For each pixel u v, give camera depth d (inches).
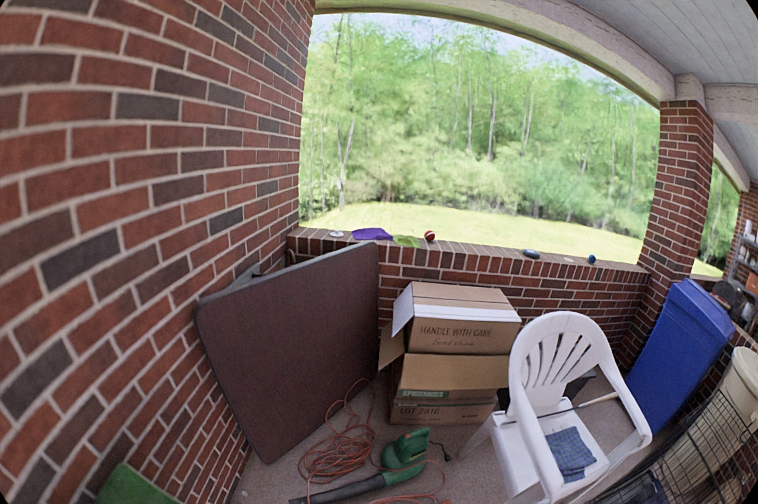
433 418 45.79
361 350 52.40
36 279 5.63
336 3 51.53
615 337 56.00
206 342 24.75
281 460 35.66
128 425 11.87
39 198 5.60
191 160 21.86
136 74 11.25
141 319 16.39
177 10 11.77
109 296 12.81
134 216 15.41
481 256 50.82
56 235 7.45
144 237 16.80
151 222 17.53
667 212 41.20
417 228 261.99
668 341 30.36
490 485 31.42
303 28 39.89
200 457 21.09
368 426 45.47
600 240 373.63
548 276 51.16
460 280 53.00
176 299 21.60
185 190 21.82
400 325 41.42
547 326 30.13
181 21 13.13
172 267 20.96
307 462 36.37
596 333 29.56
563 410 30.36
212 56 19.87
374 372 58.98
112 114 10.51
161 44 12.32
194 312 23.85
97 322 11.17
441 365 40.03
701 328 20.70
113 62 8.40
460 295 45.93
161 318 19.18
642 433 14.53
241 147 31.43
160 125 16.17
